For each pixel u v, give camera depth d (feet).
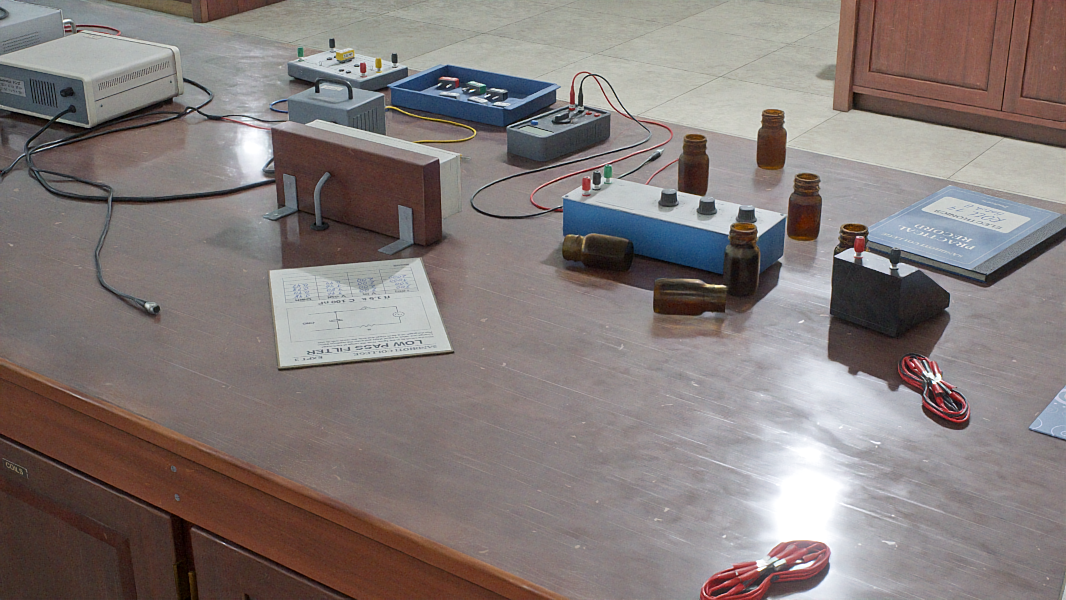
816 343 6.137
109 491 5.939
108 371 5.969
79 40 9.293
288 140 7.407
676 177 7.929
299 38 21.819
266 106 9.123
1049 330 6.227
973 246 6.934
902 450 5.358
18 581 6.629
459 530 4.919
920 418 5.566
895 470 5.235
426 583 4.968
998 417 5.568
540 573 4.696
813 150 17.155
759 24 22.303
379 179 7.122
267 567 5.466
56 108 8.782
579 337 6.207
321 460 5.331
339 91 8.357
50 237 7.249
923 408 5.635
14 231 7.322
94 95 8.632
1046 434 5.452
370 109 8.241
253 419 5.605
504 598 4.761
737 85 19.496
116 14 11.220
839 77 18.308
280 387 5.833
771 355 6.043
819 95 19.065
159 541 5.838
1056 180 16.191
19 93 8.907
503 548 4.823
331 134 7.335
